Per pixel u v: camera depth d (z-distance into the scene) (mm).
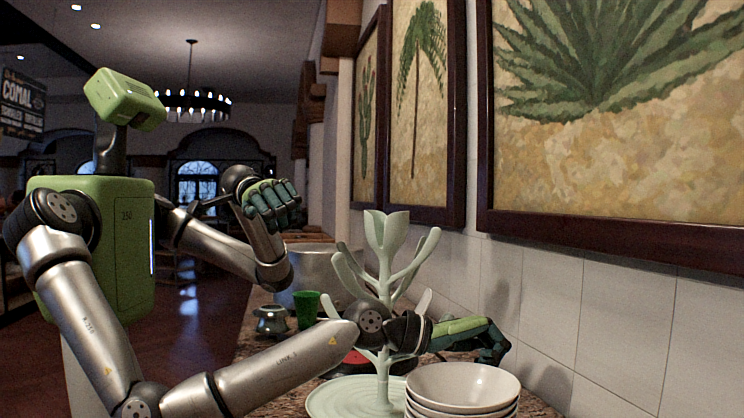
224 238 1050
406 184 1662
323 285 1378
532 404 772
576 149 688
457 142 1165
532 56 809
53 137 9631
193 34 5633
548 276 802
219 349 3516
